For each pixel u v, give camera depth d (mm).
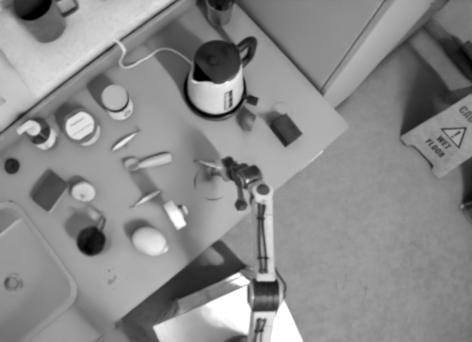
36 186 1254
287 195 2191
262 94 1334
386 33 1160
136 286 1214
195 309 1337
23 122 1218
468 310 2115
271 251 942
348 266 2137
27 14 805
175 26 1365
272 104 1330
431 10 1970
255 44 1176
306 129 1320
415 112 2305
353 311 2096
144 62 1338
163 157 1261
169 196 1265
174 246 1240
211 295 1941
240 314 1339
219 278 2102
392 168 2240
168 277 1223
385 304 2108
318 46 1182
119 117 1265
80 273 1213
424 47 2383
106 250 1187
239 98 1274
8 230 1353
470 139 1941
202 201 1267
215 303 1343
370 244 2162
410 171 2242
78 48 831
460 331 2093
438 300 2120
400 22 1179
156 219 1252
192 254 1238
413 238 2176
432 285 2134
